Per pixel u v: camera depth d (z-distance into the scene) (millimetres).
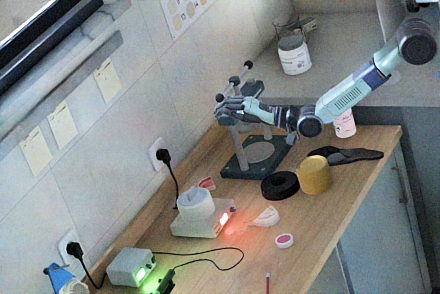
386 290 3355
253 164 3366
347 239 3089
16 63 2847
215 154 3544
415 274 3569
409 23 2810
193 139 3511
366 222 3202
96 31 3013
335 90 2917
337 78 3545
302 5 4054
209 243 3111
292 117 2943
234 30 3716
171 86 3395
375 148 3300
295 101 3524
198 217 3137
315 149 3377
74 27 3044
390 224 3364
